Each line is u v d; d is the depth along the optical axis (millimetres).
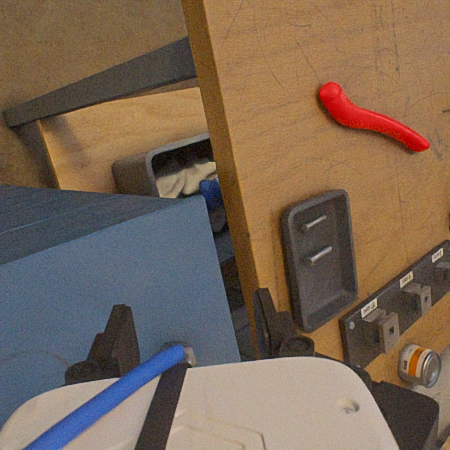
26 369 326
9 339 316
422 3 697
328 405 111
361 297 663
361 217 643
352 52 592
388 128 626
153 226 384
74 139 1019
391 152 679
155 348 397
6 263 312
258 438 103
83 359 354
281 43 505
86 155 1040
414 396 140
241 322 1179
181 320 413
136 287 379
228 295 1356
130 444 103
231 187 497
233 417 108
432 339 836
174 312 407
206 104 481
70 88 785
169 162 1078
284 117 519
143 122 1128
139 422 109
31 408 119
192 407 113
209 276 430
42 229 411
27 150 1179
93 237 350
